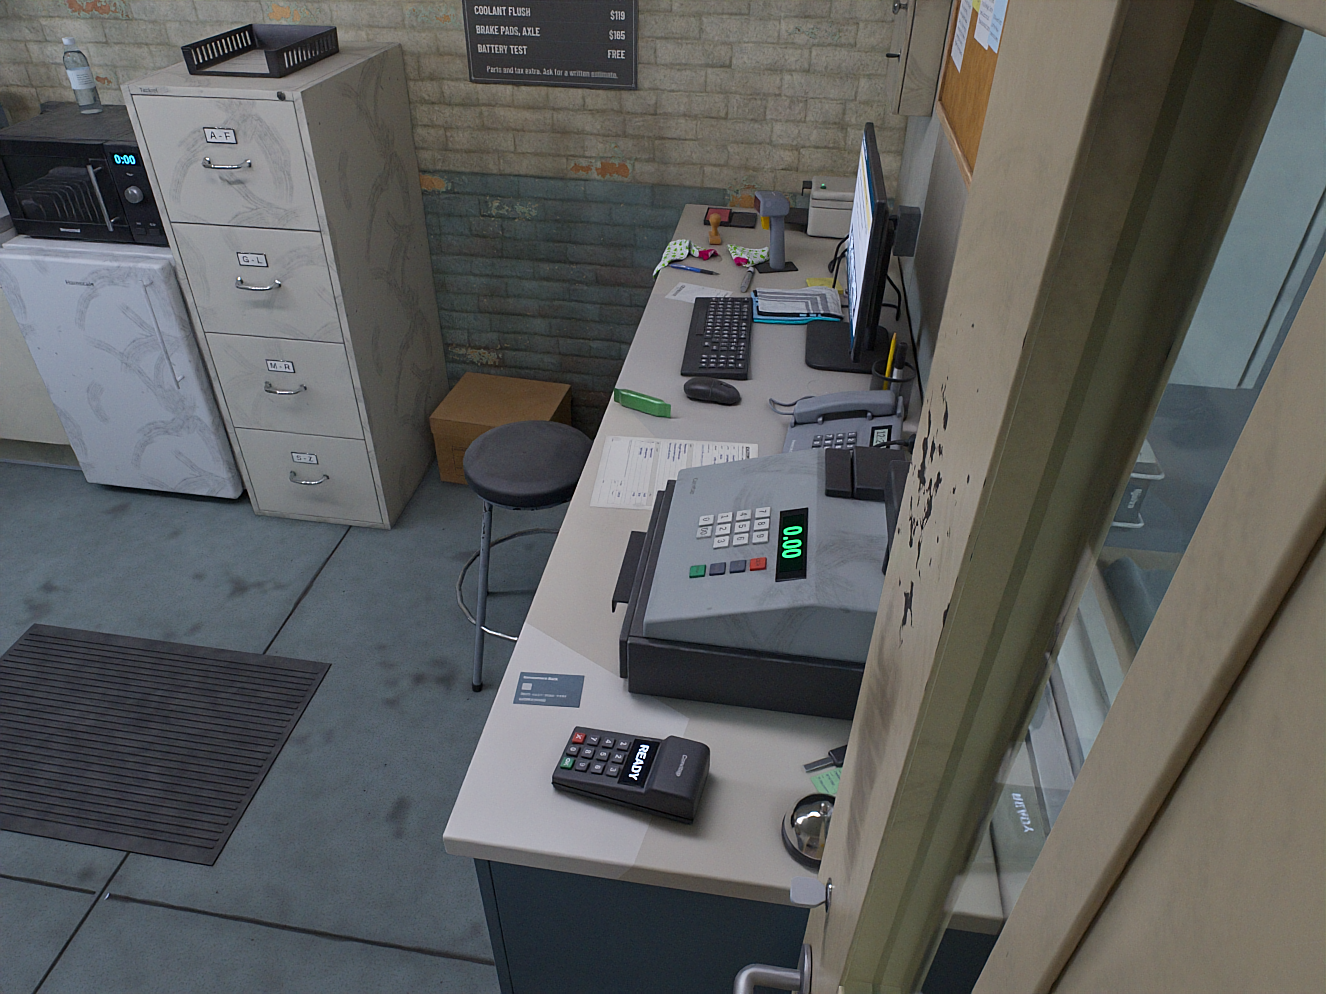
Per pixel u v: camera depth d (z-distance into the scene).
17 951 1.771
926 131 2.120
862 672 1.069
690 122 2.595
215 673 2.367
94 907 1.850
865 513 1.166
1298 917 0.134
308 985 1.735
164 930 1.815
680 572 1.145
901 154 2.562
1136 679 0.192
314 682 2.349
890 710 0.519
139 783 2.089
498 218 2.860
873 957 0.576
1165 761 0.175
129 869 1.920
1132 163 0.275
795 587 1.060
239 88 2.102
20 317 2.611
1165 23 0.252
